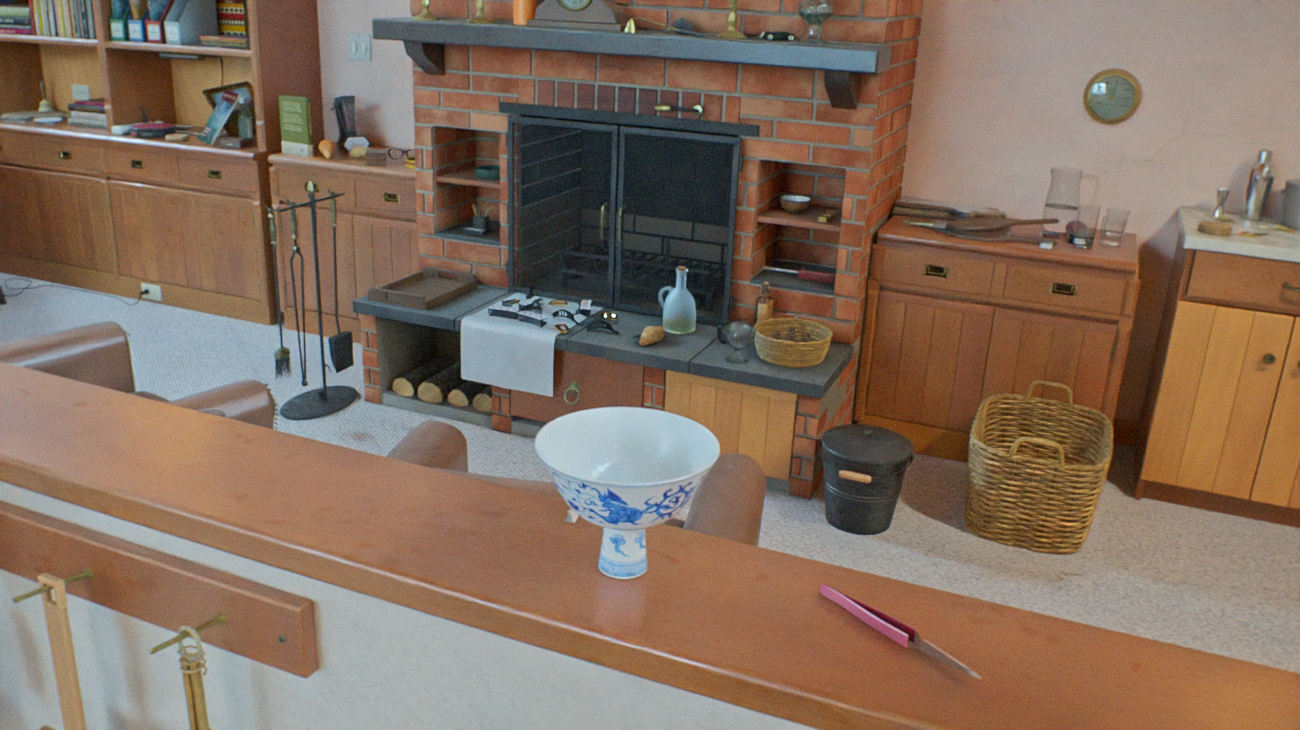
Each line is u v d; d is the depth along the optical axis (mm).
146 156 4764
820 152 3408
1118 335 3352
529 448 3665
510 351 3609
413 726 1002
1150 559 3098
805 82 3359
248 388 2490
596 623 861
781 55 3170
